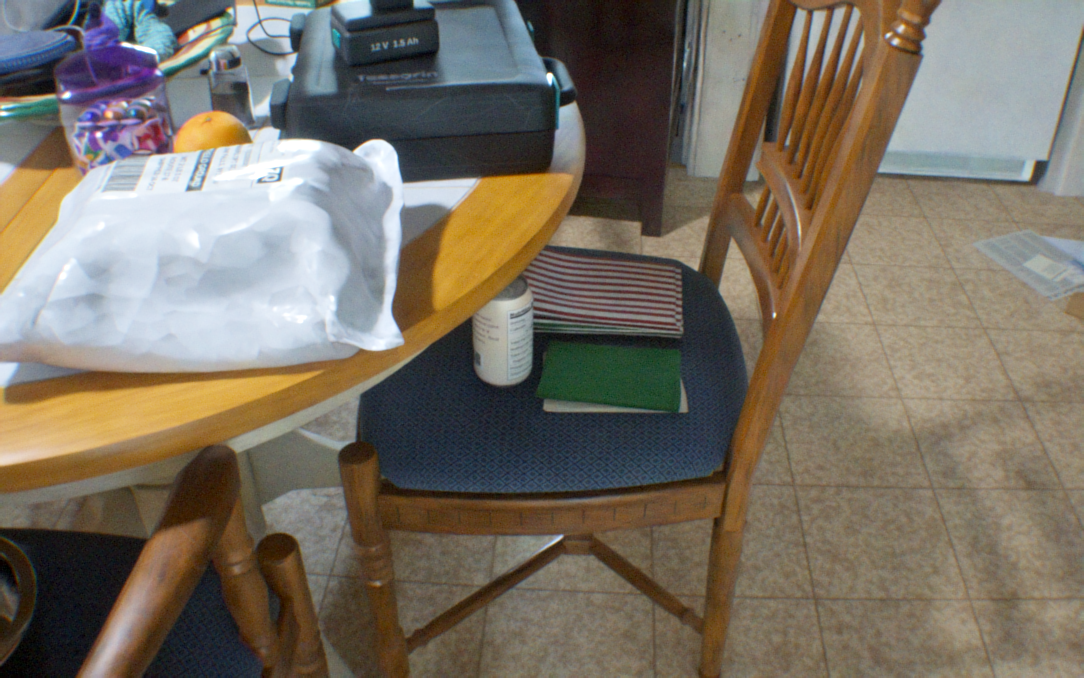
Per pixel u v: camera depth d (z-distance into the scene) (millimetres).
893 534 1532
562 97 976
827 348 1958
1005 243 2323
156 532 633
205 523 640
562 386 1062
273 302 663
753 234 1176
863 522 1556
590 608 1415
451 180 904
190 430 624
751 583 1453
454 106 863
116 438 605
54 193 886
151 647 573
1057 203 2512
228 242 648
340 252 669
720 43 2387
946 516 1562
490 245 805
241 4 1389
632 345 1139
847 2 956
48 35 1005
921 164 2558
